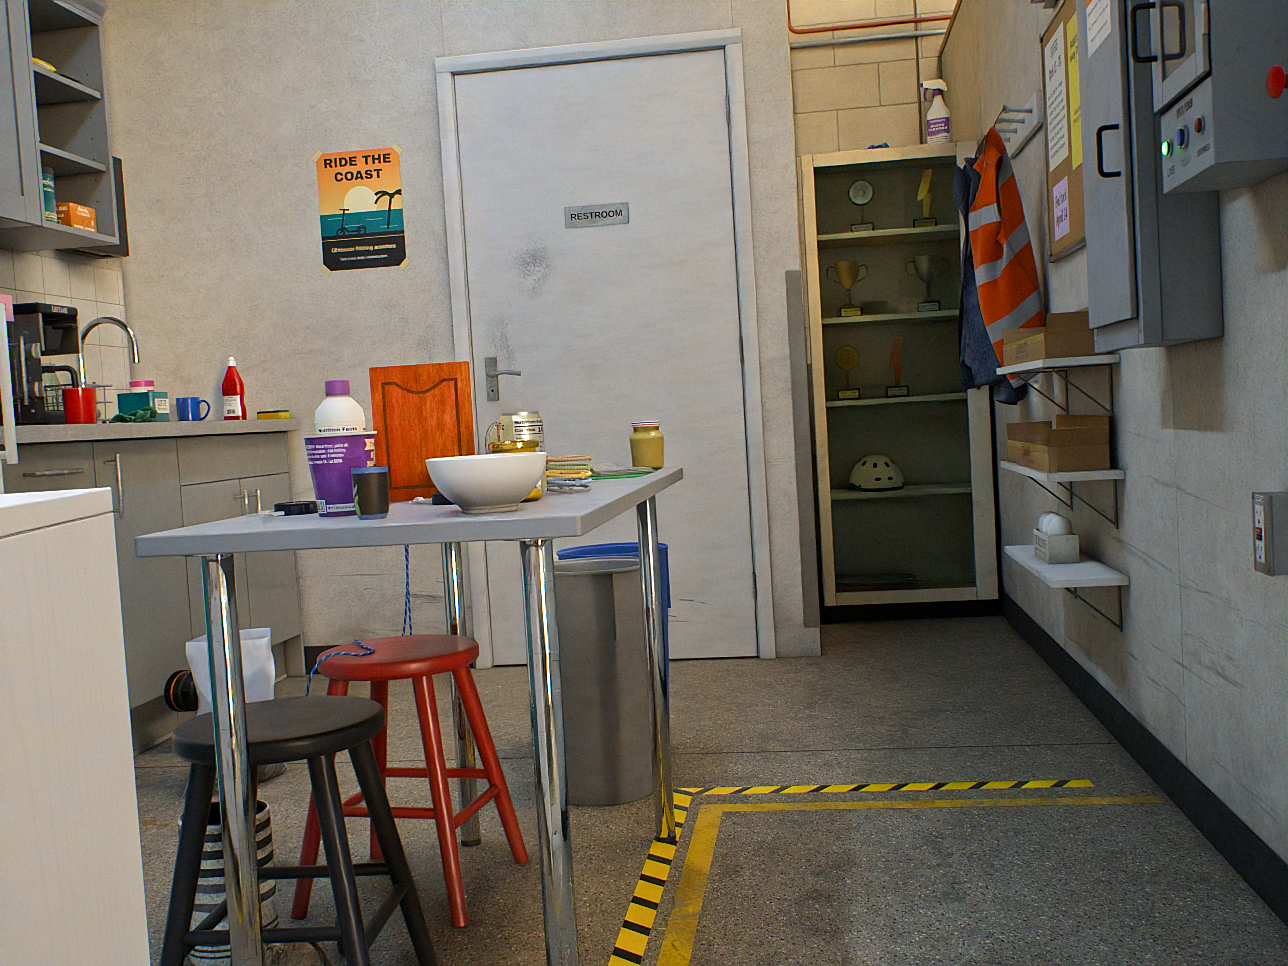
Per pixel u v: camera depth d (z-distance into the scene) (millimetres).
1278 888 2008
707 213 4307
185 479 3766
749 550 4356
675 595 4398
